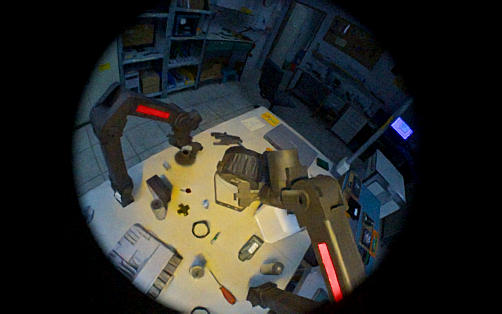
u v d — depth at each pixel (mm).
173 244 479
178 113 476
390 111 2511
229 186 711
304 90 3567
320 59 2989
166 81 1896
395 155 2662
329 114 3334
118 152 341
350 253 172
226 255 516
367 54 2321
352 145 2898
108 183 512
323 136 2864
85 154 1166
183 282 407
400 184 1086
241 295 432
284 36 3444
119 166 369
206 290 413
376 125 2422
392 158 2715
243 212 652
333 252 174
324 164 1029
